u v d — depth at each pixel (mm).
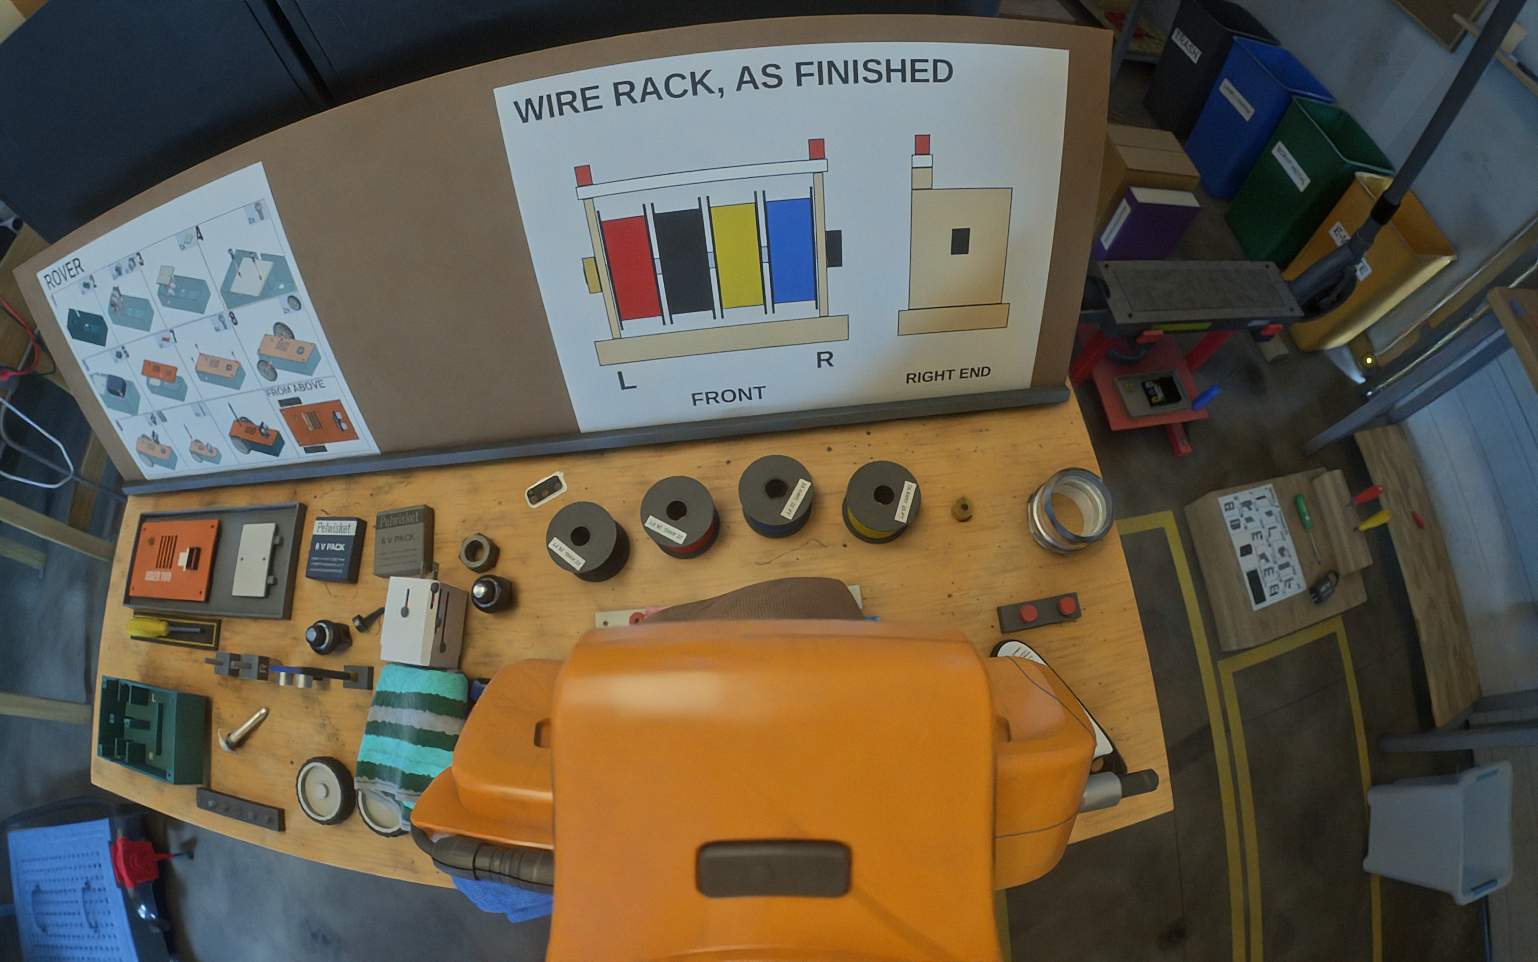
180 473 512
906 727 71
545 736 155
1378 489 983
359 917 945
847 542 485
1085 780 131
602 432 515
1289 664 1119
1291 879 866
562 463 527
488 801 128
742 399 508
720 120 376
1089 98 370
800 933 65
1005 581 463
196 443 490
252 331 428
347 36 360
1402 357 1232
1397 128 1121
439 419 499
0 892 712
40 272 345
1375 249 1129
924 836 68
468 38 394
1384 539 1226
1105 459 1404
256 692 428
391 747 382
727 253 432
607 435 510
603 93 358
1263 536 1153
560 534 452
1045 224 429
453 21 376
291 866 985
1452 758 888
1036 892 967
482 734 149
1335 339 1458
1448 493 1097
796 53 352
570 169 387
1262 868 898
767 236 427
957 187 410
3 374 907
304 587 477
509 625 462
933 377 506
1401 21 951
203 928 854
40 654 1172
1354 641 1113
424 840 119
